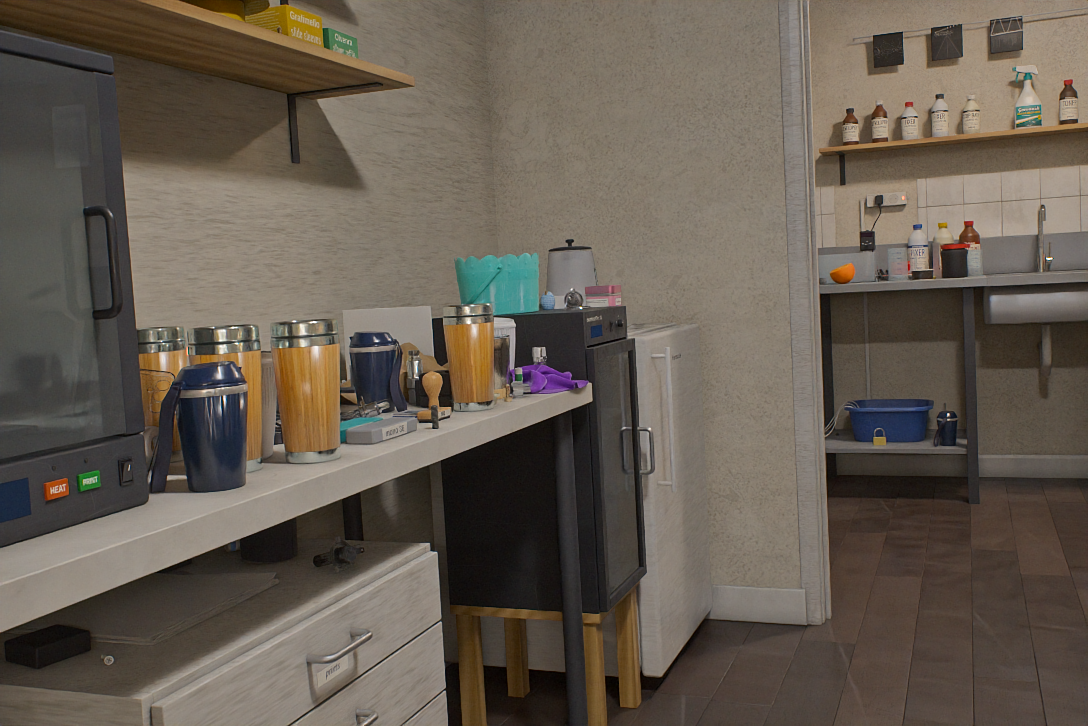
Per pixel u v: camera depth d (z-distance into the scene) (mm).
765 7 2900
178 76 1939
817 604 2991
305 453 1335
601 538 2211
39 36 1651
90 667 1177
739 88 2943
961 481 4788
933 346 4901
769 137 2925
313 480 1239
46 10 1518
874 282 4448
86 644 1226
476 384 1777
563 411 2006
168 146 1910
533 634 2660
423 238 2796
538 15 3130
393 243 2649
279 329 1323
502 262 2266
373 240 2560
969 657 2694
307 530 2276
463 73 3047
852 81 4927
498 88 3193
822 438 3002
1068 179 4644
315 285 2327
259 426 1307
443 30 2936
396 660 1512
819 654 2767
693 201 3015
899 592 3245
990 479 4797
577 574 2146
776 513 3007
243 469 1202
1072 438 4731
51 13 1535
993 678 2554
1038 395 4764
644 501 2527
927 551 3682
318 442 1336
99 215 1052
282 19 1915
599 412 2206
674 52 2998
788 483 2988
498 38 3180
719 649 2843
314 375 1326
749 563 3047
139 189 1840
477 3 3148
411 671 1551
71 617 1349
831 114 4972
